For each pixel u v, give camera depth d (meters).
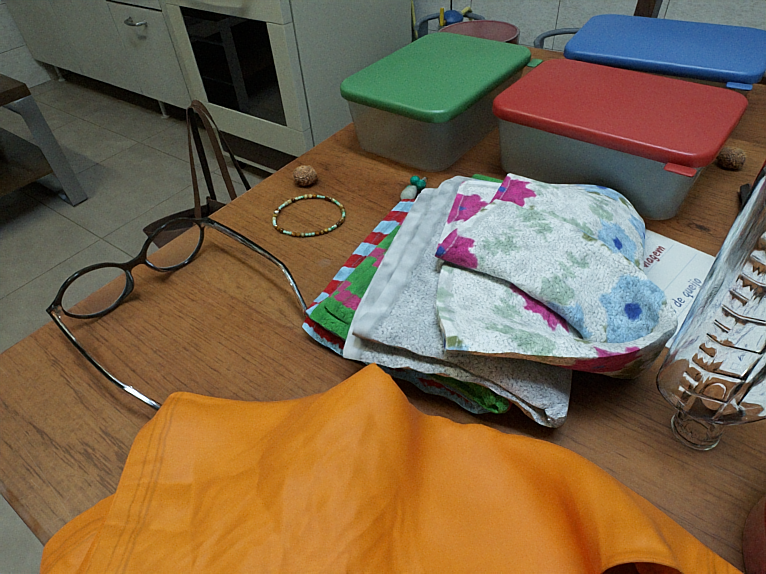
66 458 0.296
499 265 0.297
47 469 0.292
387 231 0.411
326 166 0.514
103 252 1.691
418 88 0.468
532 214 0.326
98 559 0.234
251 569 0.213
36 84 2.832
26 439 0.307
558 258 0.303
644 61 0.481
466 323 0.266
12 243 1.762
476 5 1.709
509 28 0.619
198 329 0.363
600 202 0.366
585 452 0.277
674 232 0.404
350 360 0.334
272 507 0.229
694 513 0.251
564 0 1.542
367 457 0.243
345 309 0.323
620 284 0.300
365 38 1.632
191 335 0.360
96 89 2.732
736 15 1.323
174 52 1.960
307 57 1.462
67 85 2.803
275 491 0.235
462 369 0.276
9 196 1.991
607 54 0.496
